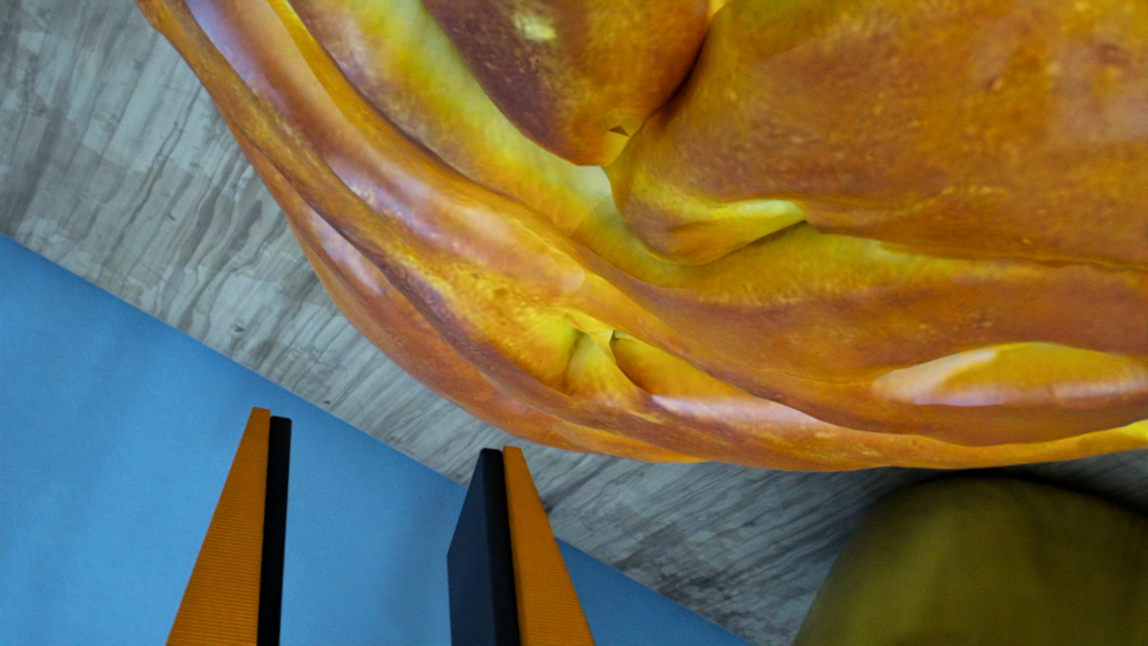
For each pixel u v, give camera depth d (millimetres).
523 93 153
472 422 318
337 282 207
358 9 161
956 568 255
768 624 350
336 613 329
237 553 128
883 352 163
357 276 201
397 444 337
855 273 156
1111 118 133
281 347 319
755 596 341
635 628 358
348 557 334
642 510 325
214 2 172
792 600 336
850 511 298
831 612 266
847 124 140
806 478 294
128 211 295
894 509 275
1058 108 133
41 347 321
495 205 180
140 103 265
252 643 120
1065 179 137
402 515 342
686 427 197
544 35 146
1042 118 134
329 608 329
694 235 162
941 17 132
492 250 183
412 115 167
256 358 326
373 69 164
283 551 132
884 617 255
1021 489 264
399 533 341
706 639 365
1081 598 248
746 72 144
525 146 172
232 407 334
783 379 174
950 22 132
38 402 317
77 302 327
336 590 330
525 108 155
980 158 137
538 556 137
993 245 145
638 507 325
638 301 177
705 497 312
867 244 155
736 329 169
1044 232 142
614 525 335
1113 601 248
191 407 330
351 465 341
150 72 257
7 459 311
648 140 157
